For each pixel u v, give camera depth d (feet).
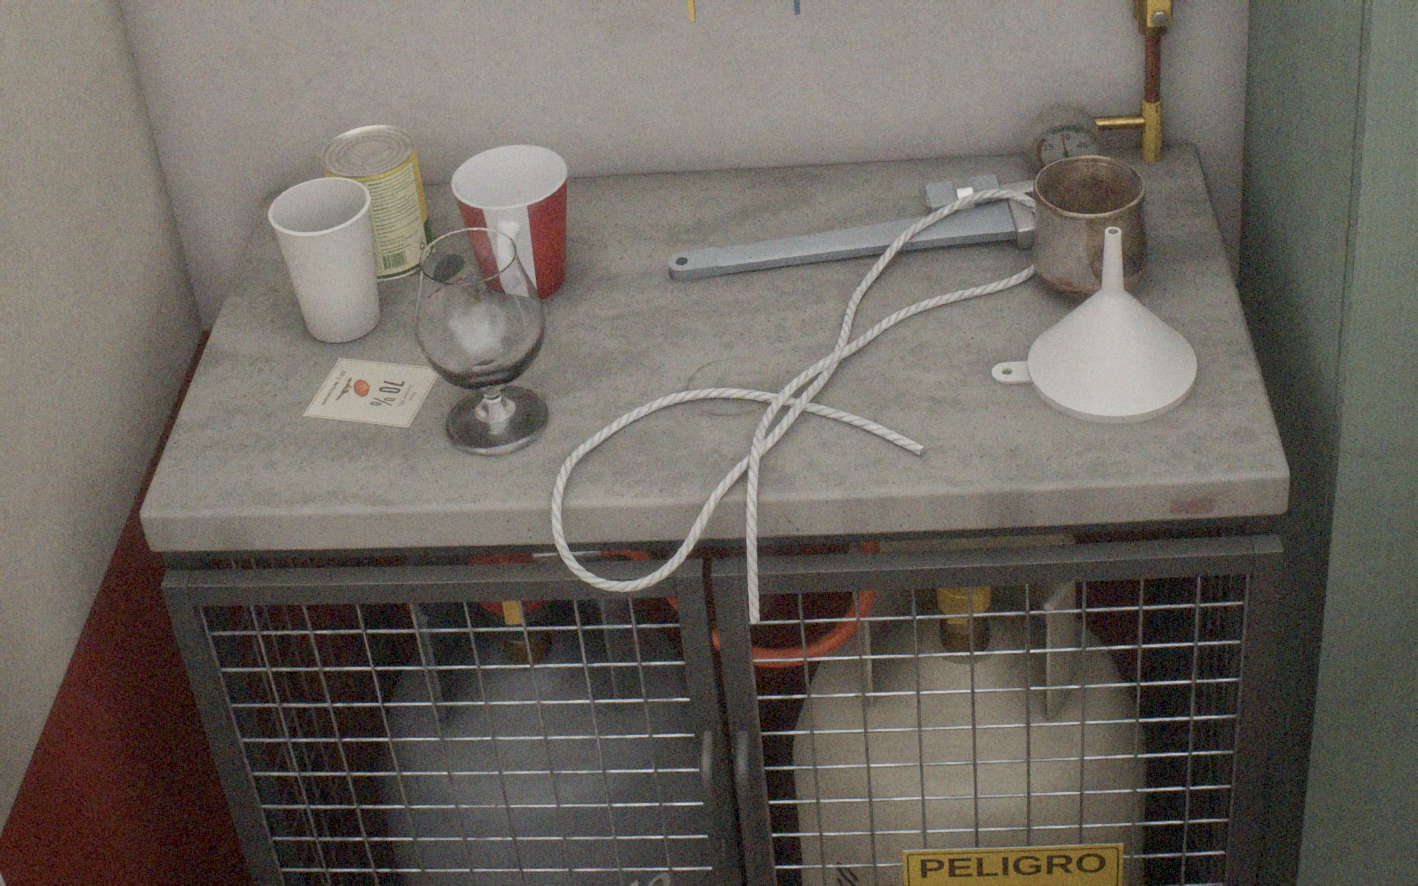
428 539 4.770
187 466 4.940
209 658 5.025
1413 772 5.117
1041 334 4.999
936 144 5.780
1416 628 4.886
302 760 6.940
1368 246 4.386
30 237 5.040
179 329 6.063
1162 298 5.106
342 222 5.383
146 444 5.727
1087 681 5.703
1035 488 4.573
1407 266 4.403
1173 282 5.157
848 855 5.642
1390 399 4.571
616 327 5.254
